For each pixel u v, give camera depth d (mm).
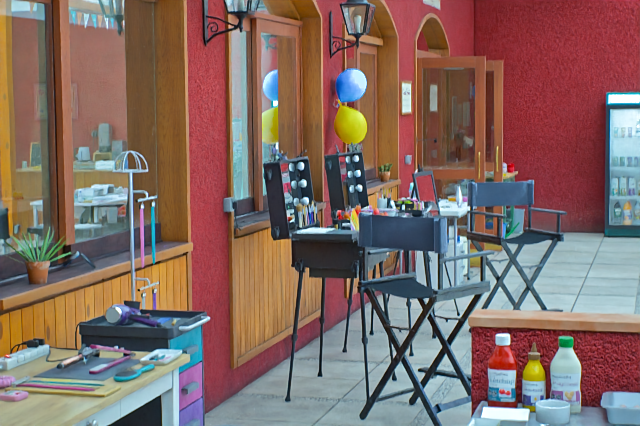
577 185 16110
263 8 8868
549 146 16162
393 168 11681
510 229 14960
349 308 8533
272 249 7964
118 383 4235
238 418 6772
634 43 15767
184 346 4981
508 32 16173
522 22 16115
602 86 15918
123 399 4232
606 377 3431
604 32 15853
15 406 3924
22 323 4860
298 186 7608
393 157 11671
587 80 15961
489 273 12396
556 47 16028
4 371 4444
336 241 6925
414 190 9685
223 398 7151
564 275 12202
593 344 3433
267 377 7780
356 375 7812
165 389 4590
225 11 7080
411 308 10342
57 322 5141
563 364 3351
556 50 16031
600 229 16081
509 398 3397
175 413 4678
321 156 9067
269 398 7225
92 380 4285
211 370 6953
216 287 7012
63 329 5193
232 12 6661
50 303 5080
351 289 8530
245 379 7525
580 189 16104
